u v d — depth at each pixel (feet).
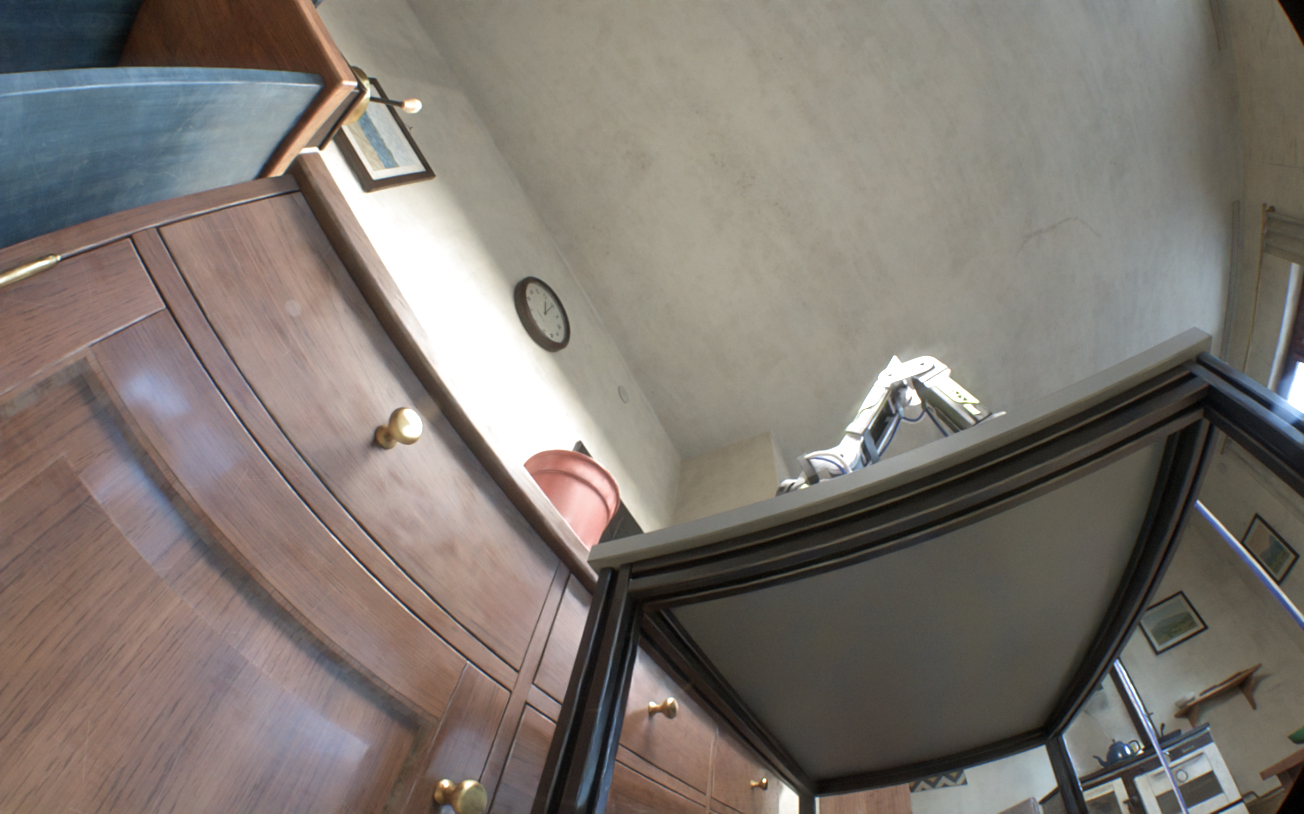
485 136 5.645
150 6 0.863
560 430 4.872
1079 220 4.402
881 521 0.899
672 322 6.812
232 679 0.538
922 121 4.500
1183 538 5.907
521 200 6.002
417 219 3.791
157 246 0.617
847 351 6.476
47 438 0.374
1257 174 2.411
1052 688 1.405
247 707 0.536
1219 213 3.231
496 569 1.296
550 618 1.422
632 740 1.500
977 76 3.924
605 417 5.994
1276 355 2.999
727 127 5.194
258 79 0.822
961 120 4.322
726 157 5.413
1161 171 3.448
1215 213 3.271
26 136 0.332
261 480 0.750
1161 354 0.630
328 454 0.927
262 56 1.021
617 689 0.950
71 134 0.435
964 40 3.715
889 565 1.093
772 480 6.402
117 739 0.313
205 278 0.721
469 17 4.778
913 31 3.873
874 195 5.213
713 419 7.556
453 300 3.946
